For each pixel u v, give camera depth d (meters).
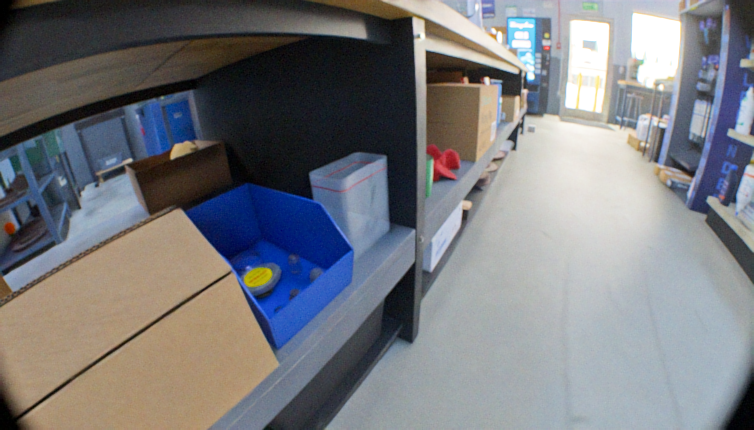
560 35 3.899
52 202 1.626
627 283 0.747
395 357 0.657
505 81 2.091
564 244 1.015
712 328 0.454
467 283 0.886
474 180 0.890
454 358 0.635
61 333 0.108
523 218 1.238
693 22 0.958
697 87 1.127
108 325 0.131
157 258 0.186
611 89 3.760
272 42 0.456
